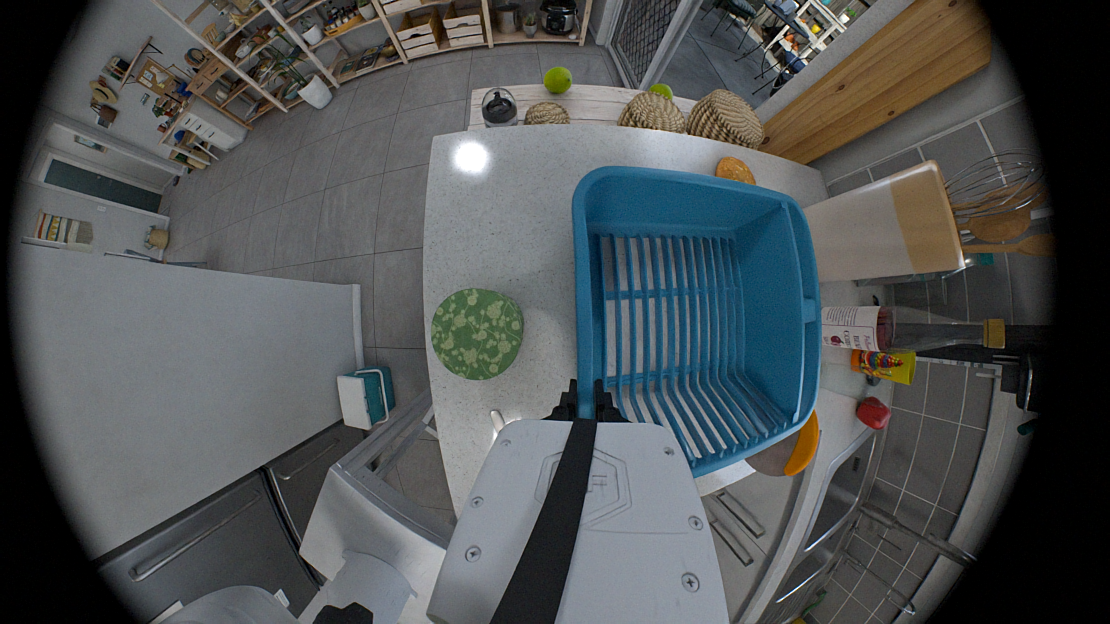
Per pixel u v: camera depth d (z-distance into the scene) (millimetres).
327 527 202
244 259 1155
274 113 1362
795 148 322
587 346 155
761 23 1650
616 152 272
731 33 1558
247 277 473
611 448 82
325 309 858
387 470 558
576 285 161
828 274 205
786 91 297
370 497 226
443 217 260
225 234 1188
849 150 204
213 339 330
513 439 96
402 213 1185
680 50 1421
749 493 350
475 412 233
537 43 1381
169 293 212
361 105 1310
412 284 1136
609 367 239
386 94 1318
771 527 241
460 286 250
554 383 237
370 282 1136
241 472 286
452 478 220
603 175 172
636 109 339
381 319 1112
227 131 1102
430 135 1252
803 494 200
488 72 1328
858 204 138
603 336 236
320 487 564
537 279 251
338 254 1157
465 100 1289
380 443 340
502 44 1380
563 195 263
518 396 236
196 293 291
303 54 967
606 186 188
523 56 1354
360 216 1186
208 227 1204
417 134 1255
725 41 1508
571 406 141
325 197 1207
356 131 1274
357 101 1319
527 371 239
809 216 223
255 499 277
